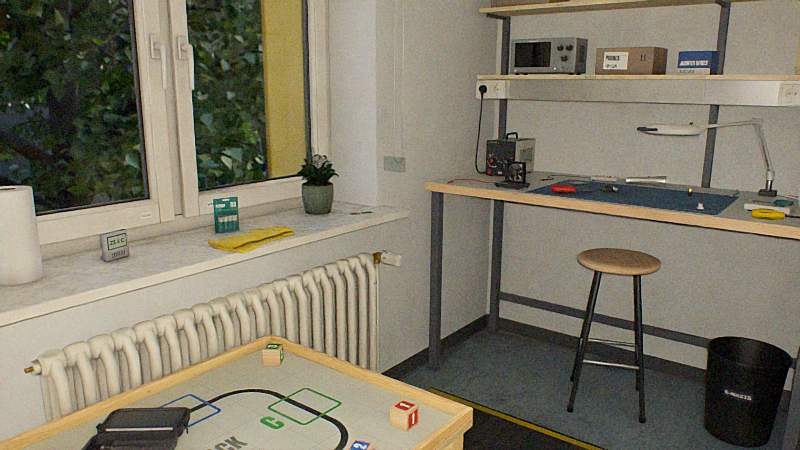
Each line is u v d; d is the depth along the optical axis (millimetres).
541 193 2374
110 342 1534
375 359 2379
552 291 3110
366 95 2402
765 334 2536
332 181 2601
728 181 2520
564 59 2638
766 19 2333
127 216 1865
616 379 2791
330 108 2525
